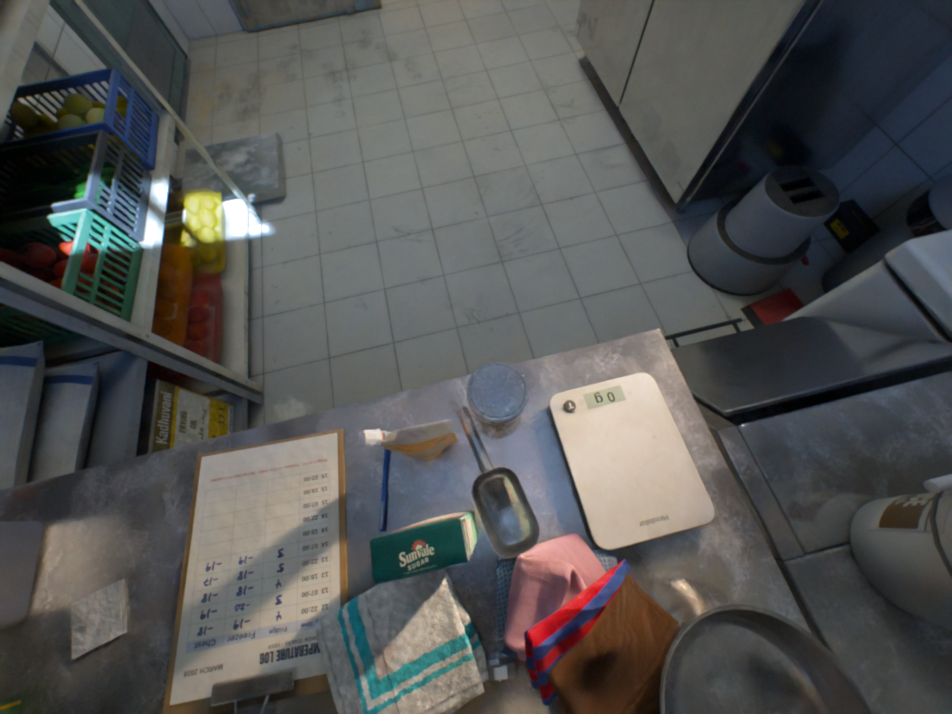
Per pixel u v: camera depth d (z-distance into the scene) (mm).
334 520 496
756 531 471
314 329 1645
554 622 397
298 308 1692
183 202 1696
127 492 529
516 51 2357
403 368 1551
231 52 2506
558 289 1662
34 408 793
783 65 1138
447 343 1586
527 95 2188
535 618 418
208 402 1255
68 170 1120
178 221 1518
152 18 2225
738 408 569
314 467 525
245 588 471
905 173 1490
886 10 1060
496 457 522
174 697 432
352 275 1749
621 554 468
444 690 412
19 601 470
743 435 537
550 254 1739
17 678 451
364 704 412
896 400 545
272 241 1853
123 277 1060
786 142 1454
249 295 1733
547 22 2461
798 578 466
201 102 2312
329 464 526
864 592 458
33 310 767
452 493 506
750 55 1148
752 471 517
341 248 1815
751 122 1315
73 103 1188
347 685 421
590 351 577
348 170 2021
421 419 549
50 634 467
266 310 1696
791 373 627
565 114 2107
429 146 2063
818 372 613
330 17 2613
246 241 1713
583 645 401
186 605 467
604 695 407
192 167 1973
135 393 955
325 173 2021
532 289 1669
